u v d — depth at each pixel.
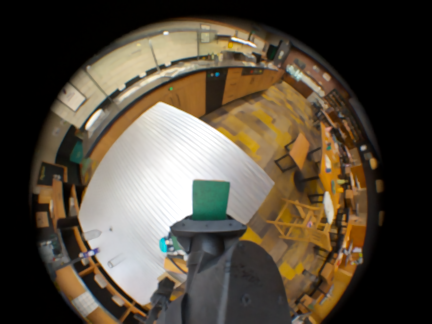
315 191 1.311
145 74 0.405
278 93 1.730
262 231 1.190
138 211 0.429
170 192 0.442
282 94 1.755
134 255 0.398
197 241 0.116
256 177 0.465
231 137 1.328
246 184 0.459
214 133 0.494
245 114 1.416
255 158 1.303
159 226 0.422
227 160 0.469
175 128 0.483
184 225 0.122
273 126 1.421
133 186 0.438
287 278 1.081
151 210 0.429
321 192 1.323
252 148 1.321
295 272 1.096
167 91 0.529
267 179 0.473
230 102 1.449
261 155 1.315
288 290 1.028
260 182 0.464
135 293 0.344
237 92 1.156
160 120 0.497
